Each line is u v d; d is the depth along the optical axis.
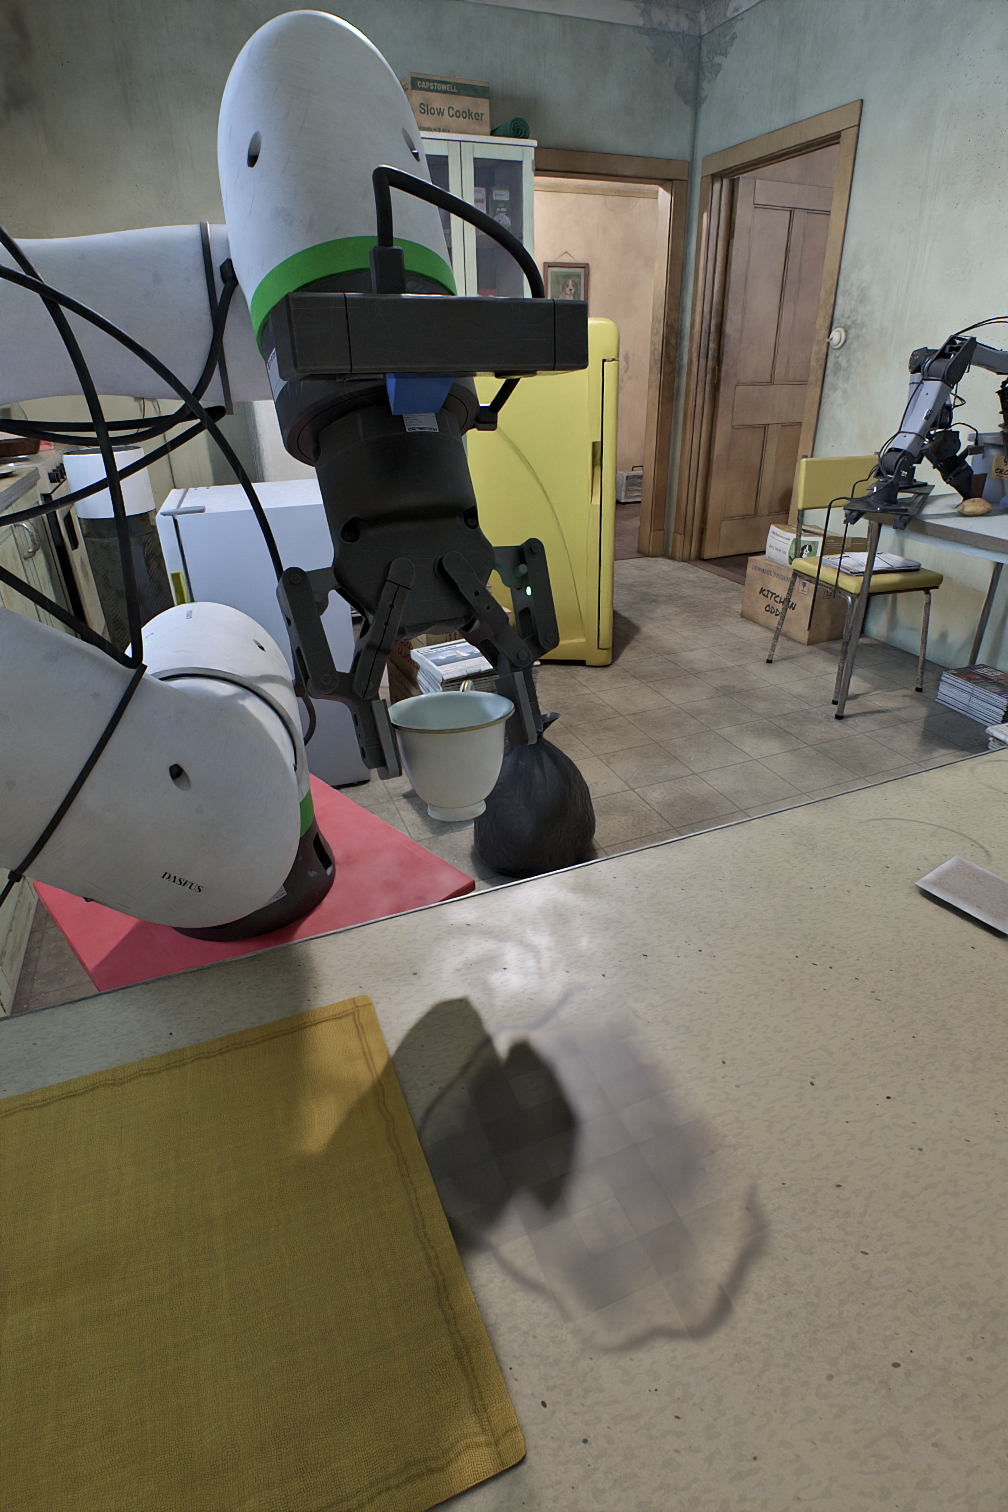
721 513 4.580
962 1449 0.205
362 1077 0.325
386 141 0.327
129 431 3.437
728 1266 0.253
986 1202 0.269
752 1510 0.195
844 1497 0.197
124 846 0.358
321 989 0.373
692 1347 0.232
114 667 0.377
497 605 0.368
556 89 3.473
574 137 3.593
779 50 3.181
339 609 2.038
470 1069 0.329
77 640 0.379
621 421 6.329
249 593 1.946
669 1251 0.258
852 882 0.438
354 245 0.317
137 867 0.365
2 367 0.424
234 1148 0.295
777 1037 0.340
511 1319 0.240
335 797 0.796
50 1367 0.226
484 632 0.373
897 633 3.252
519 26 3.306
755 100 3.371
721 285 3.994
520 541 2.952
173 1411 0.217
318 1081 0.323
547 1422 0.215
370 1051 0.337
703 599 3.949
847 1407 0.215
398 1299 0.245
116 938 0.605
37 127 2.854
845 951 0.388
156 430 0.474
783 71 3.188
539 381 2.654
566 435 2.727
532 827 1.778
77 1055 0.338
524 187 3.204
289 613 0.337
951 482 2.156
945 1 2.477
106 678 0.366
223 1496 0.199
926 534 2.164
